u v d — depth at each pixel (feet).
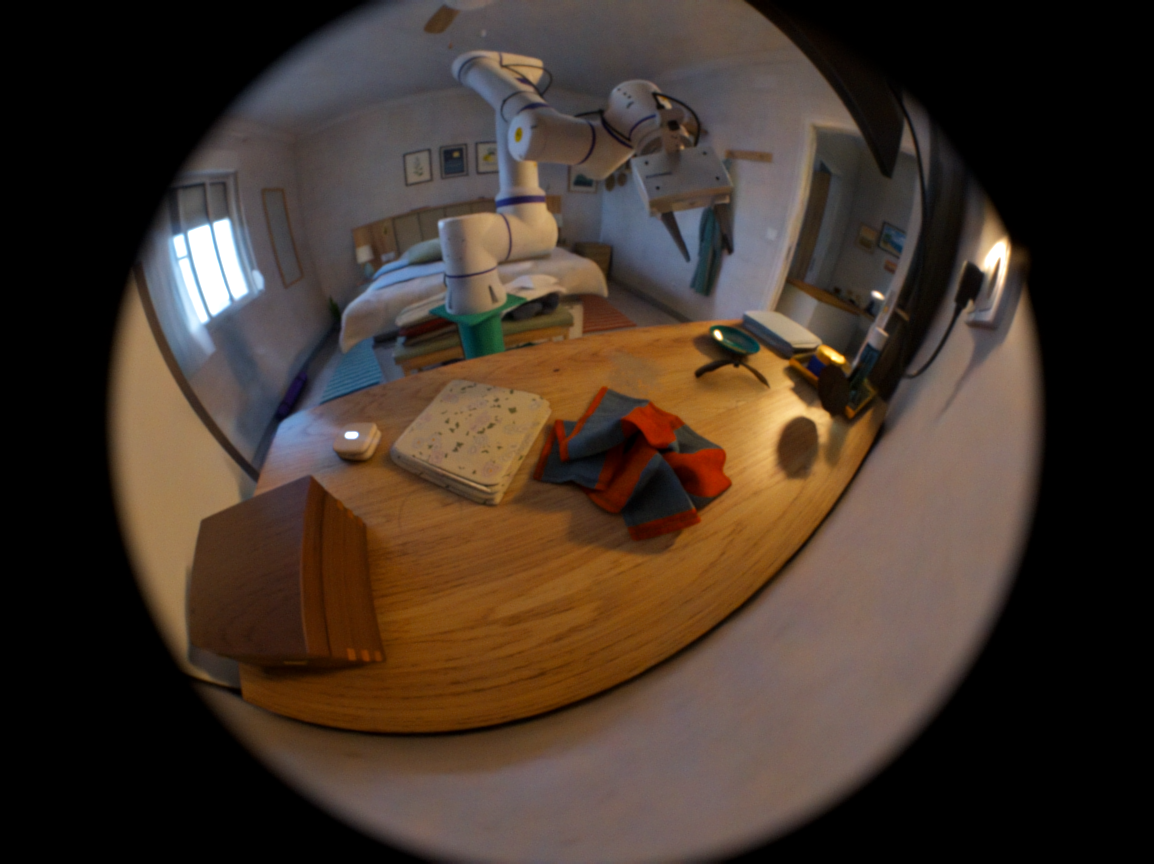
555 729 0.307
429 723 0.285
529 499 0.758
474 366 1.243
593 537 0.680
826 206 4.283
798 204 3.268
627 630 0.502
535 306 4.380
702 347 1.470
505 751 0.228
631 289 10.184
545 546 0.657
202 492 0.420
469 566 0.601
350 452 0.758
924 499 0.182
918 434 0.377
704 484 0.687
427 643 0.439
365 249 6.671
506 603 0.542
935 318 1.016
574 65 3.431
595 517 0.723
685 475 0.721
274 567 0.268
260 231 2.810
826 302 4.419
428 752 0.206
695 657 0.438
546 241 2.374
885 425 1.069
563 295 5.567
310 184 4.075
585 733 0.259
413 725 0.269
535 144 0.900
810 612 0.270
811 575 0.419
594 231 10.599
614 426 0.769
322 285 6.992
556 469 0.831
